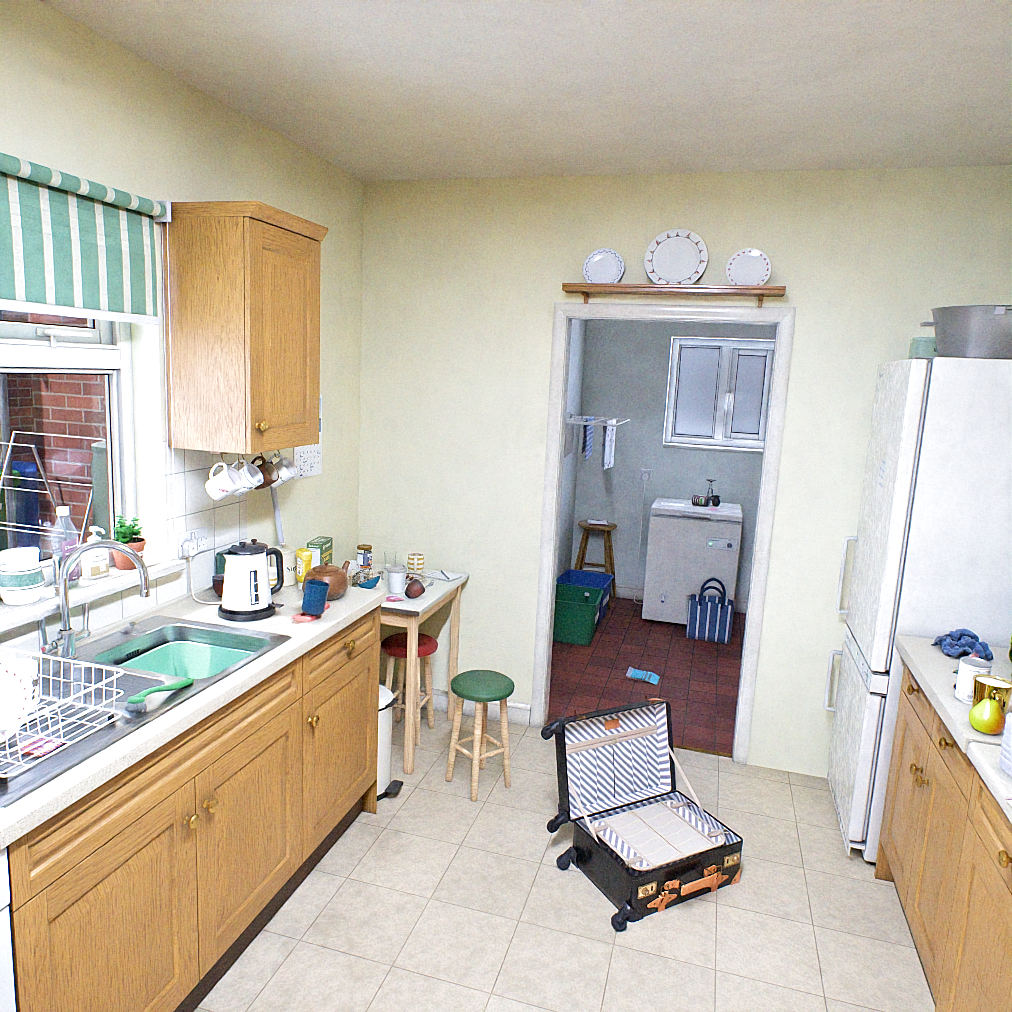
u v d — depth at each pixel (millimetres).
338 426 3589
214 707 1871
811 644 3340
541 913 2468
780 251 3145
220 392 2390
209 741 1903
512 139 2854
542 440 3546
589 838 2631
